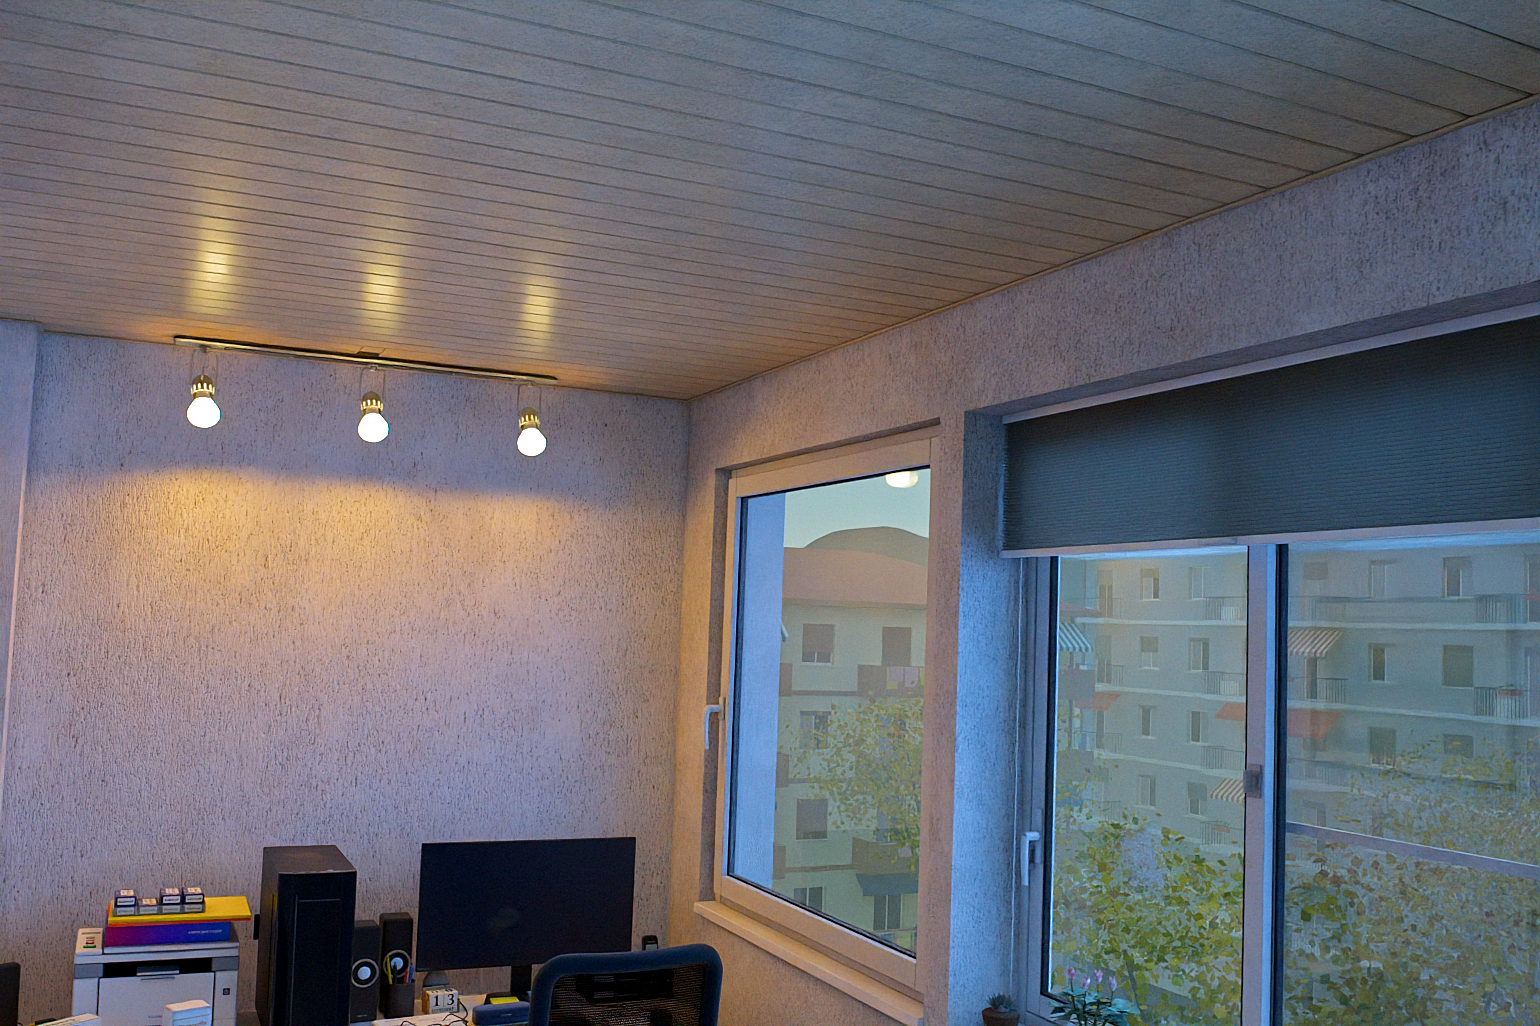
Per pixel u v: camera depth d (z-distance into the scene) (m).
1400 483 2.114
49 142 2.217
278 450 4.035
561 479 4.399
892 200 2.388
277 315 3.489
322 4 1.683
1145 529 2.644
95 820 3.768
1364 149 2.048
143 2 1.689
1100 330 2.649
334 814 4.042
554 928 4.020
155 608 3.866
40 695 3.728
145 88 1.974
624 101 1.979
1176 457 2.594
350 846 4.056
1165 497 2.595
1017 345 2.899
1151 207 2.370
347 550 4.103
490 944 3.937
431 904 3.873
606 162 2.241
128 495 3.854
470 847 3.929
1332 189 2.143
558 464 4.397
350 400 4.132
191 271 3.057
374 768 4.098
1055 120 1.986
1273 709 2.450
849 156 2.173
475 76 1.899
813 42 1.752
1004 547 3.096
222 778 3.916
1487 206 1.885
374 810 4.091
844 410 3.592
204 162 2.299
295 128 2.125
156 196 2.499
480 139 2.151
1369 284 2.065
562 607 4.376
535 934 3.995
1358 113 1.909
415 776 4.149
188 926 3.484
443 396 4.253
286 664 4.010
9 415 3.620
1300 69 1.771
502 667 4.282
